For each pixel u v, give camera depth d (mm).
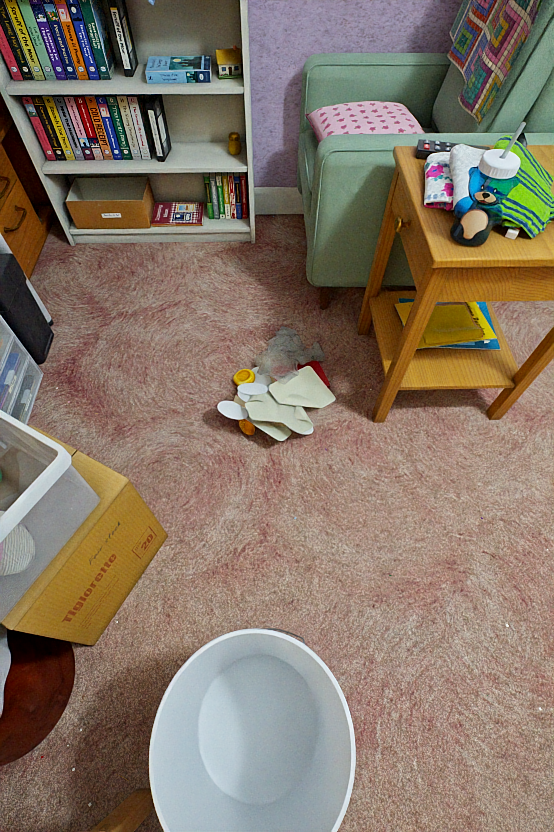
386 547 1131
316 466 1256
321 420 1341
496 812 852
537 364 1108
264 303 1618
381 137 1093
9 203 1492
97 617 952
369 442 1300
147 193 1712
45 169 1529
